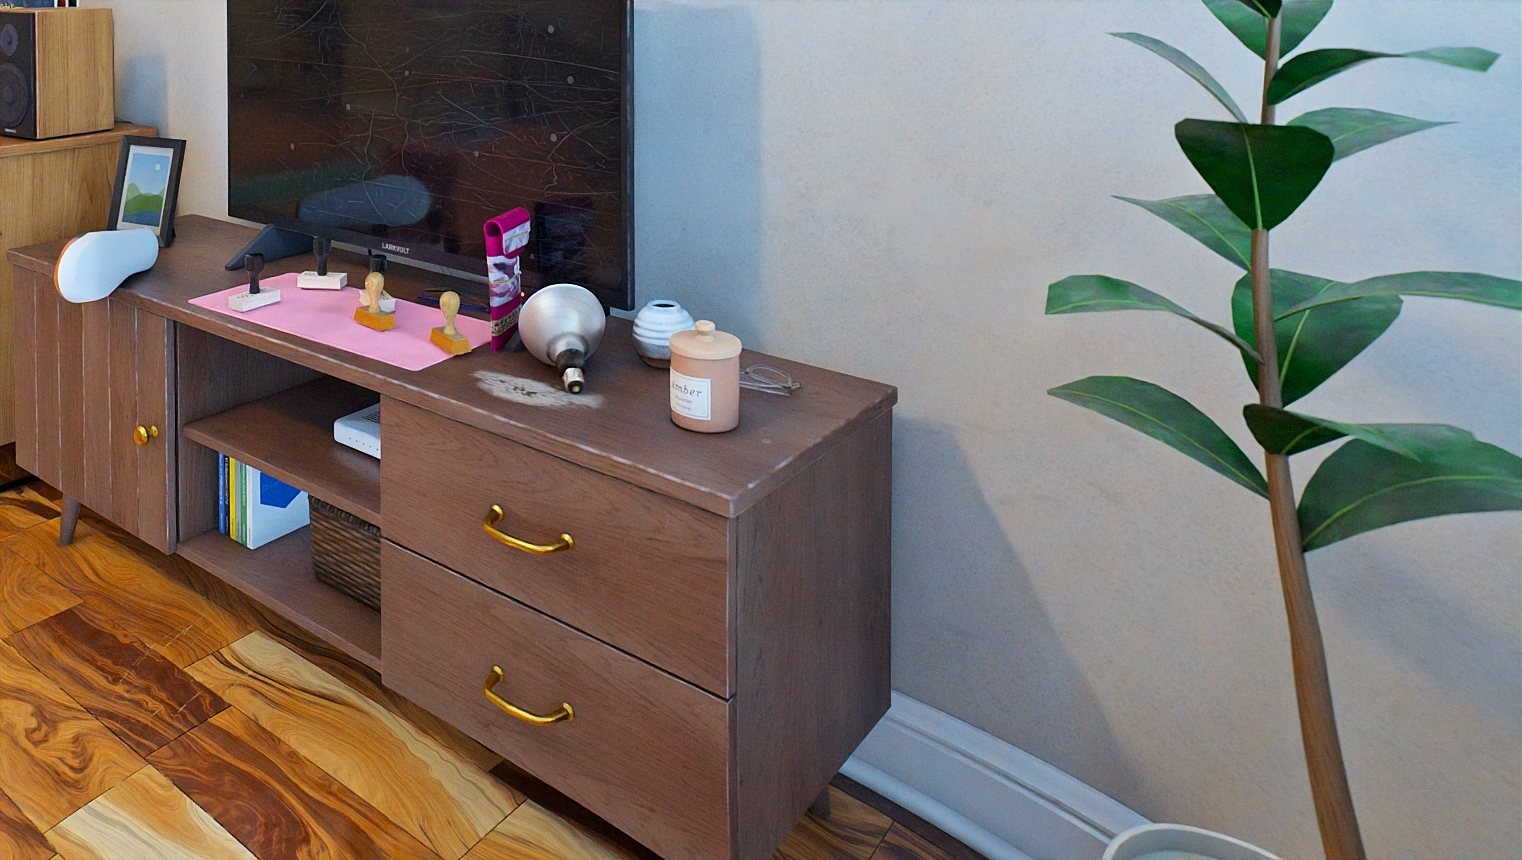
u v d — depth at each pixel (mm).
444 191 1868
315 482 1726
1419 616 1256
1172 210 1171
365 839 1513
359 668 1872
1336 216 1266
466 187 1835
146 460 1967
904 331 1587
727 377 1367
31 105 2473
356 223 2013
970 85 1520
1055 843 1474
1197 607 1368
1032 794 1488
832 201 1651
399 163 1937
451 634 1493
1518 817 1246
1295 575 1056
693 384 1367
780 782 1309
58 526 2350
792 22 1685
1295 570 1056
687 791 1259
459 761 1654
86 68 2573
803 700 1349
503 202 1784
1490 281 1011
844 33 1633
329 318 1807
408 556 1543
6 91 2515
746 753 1250
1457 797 1265
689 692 1254
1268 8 1039
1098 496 1430
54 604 2063
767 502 1276
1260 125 956
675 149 1824
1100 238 1420
